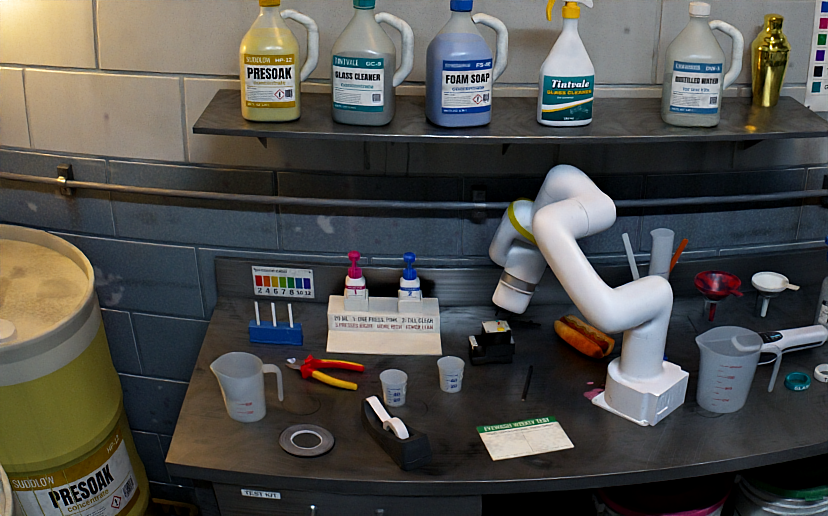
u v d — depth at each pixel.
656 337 1.471
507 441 1.386
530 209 1.695
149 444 1.868
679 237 1.966
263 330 1.628
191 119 1.746
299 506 1.243
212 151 1.765
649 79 1.884
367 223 1.846
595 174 1.909
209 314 1.829
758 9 1.895
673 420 1.467
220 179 1.778
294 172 1.804
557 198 1.626
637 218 1.940
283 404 1.425
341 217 1.834
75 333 1.376
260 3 1.553
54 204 1.725
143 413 1.849
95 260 1.763
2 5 1.631
